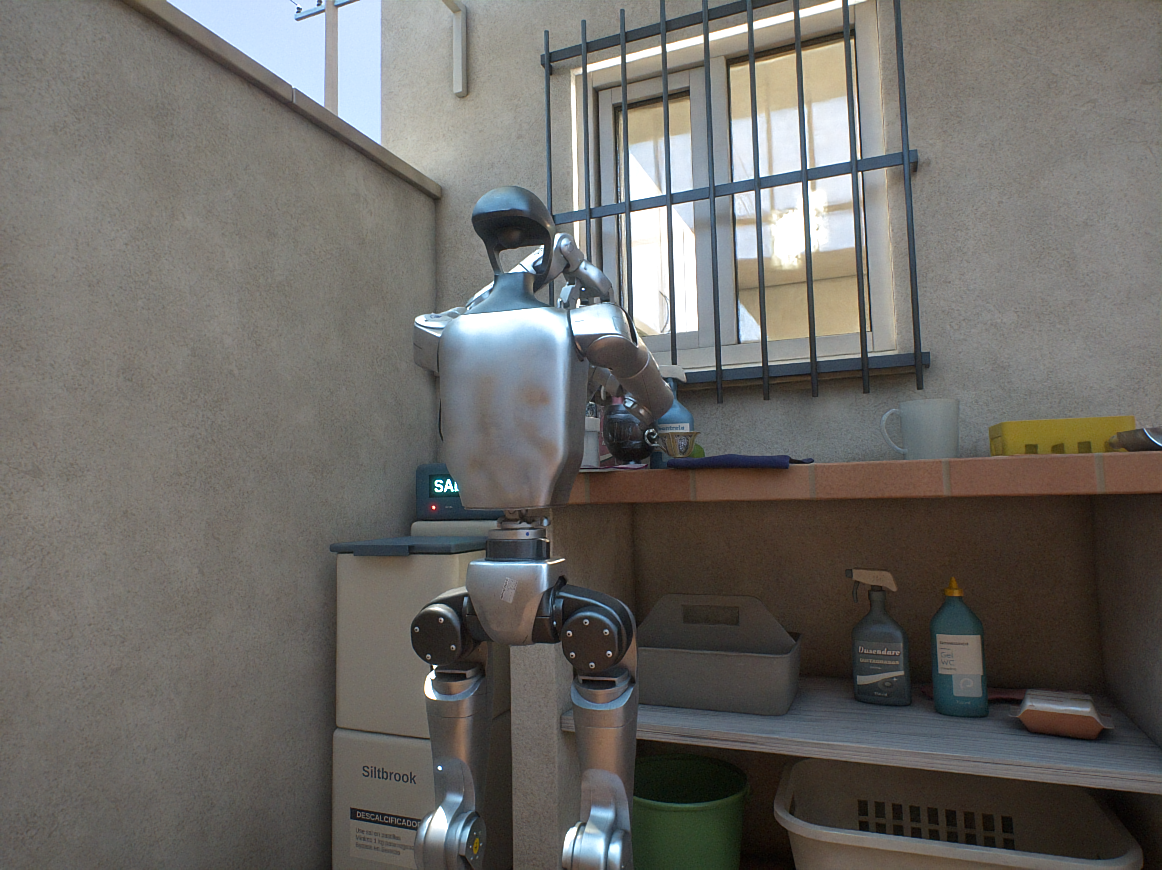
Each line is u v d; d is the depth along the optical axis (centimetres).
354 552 160.5
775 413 180.9
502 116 216.4
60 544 117.8
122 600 126.7
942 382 167.4
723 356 189.8
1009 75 166.4
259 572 154.3
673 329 184.3
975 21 169.9
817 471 122.4
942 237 169.4
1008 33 167.1
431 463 195.9
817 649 173.6
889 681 146.2
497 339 105.2
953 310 167.5
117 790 124.2
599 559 168.8
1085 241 158.7
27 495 113.7
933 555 165.7
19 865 110.0
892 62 176.1
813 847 131.4
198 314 143.9
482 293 129.8
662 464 175.0
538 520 109.9
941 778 155.2
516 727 146.4
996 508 161.6
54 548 116.9
